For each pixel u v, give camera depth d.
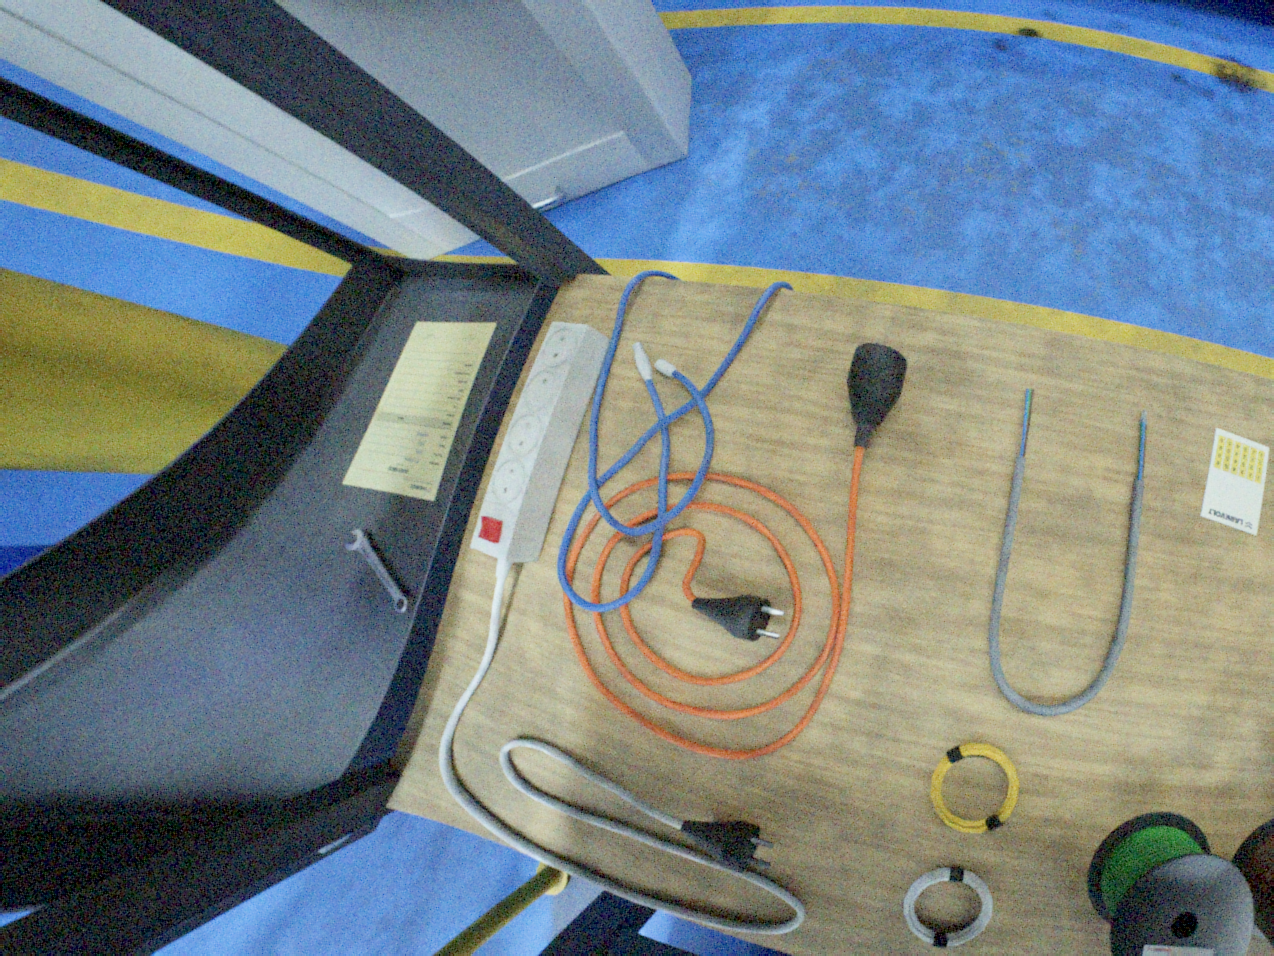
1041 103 0.712
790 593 0.312
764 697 0.295
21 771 0.371
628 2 0.539
